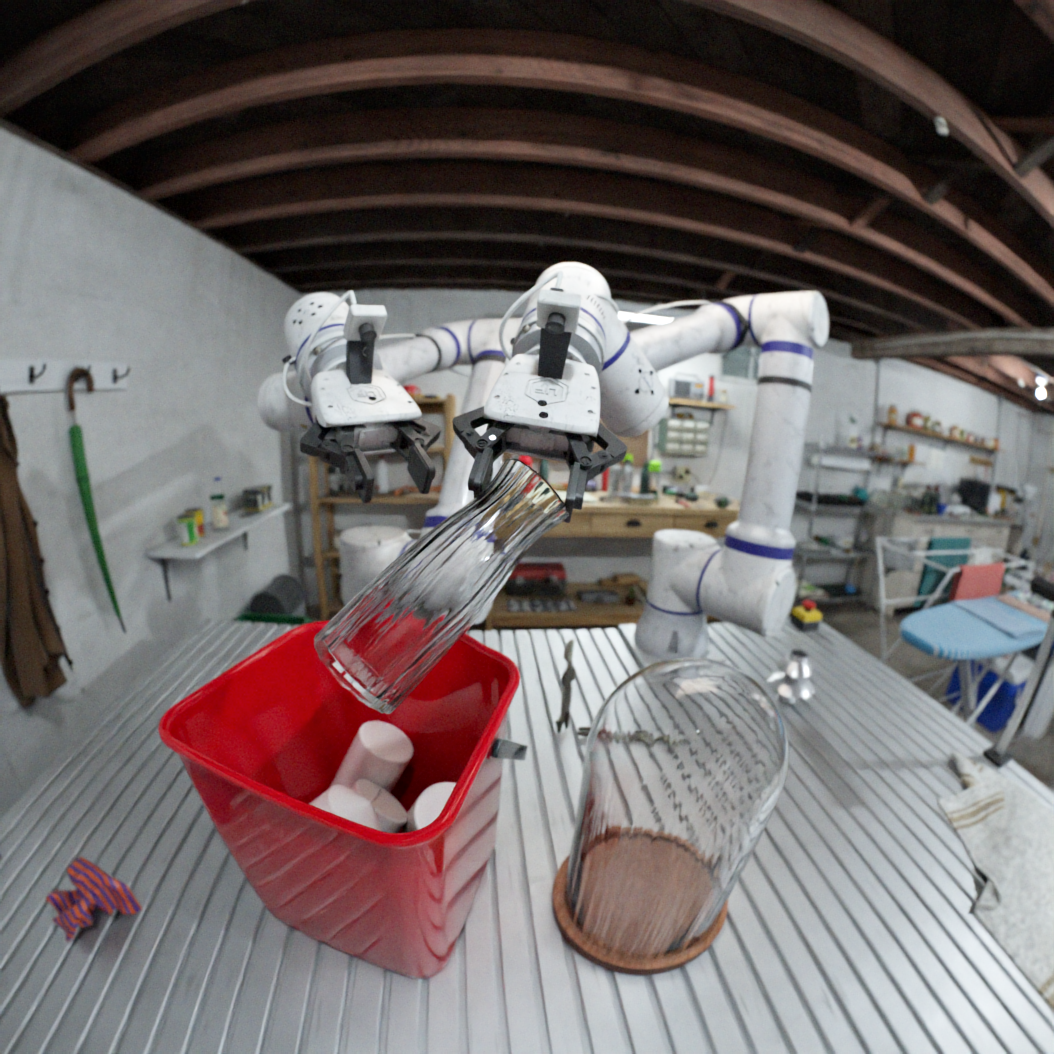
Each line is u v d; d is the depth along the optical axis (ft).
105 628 3.673
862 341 9.724
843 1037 0.657
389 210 6.144
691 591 3.250
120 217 3.064
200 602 5.747
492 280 8.993
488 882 1.604
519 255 7.720
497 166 5.003
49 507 2.877
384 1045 0.837
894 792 1.873
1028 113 1.223
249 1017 0.777
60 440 2.974
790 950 1.128
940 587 4.250
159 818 1.551
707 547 3.319
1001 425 11.372
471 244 7.589
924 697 2.693
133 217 3.281
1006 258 3.193
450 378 9.662
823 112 2.736
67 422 3.045
